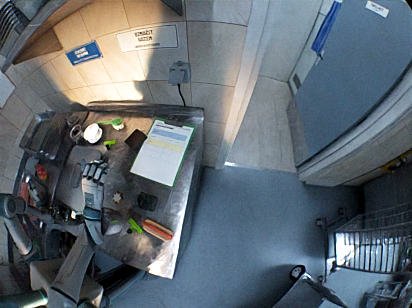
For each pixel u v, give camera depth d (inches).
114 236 18.79
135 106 27.21
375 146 19.29
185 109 26.35
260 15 9.93
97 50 15.81
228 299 37.09
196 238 48.44
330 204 50.99
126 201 21.37
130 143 24.91
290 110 67.64
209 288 39.65
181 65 18.32
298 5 33.99
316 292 25.85
